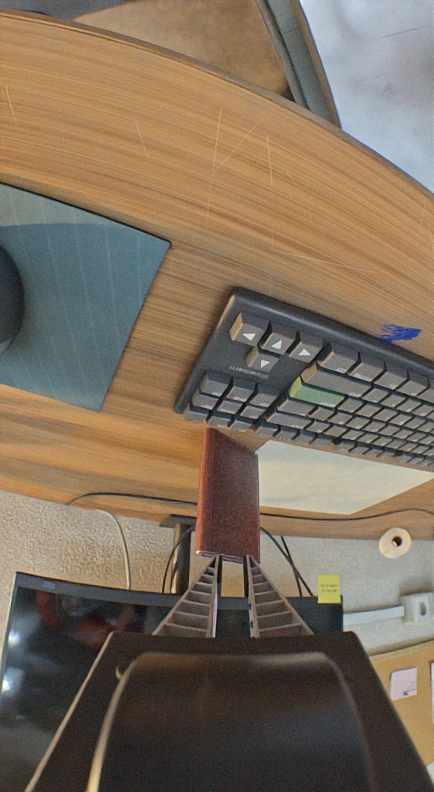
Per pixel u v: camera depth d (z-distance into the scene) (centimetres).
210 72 10.3
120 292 19.3
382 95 22.8
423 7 16.0
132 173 13.8
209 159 13.3
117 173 13.8
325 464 39.6
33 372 25.8
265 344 20.1
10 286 17.3
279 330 19.5
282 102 11.3
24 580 37.6
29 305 20.0
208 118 11.8
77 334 22.2
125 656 7.1
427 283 18.1
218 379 23.4
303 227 16.0
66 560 57.0
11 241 16.1
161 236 16.6
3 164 12.8
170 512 58.7
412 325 21.0
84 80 10.3
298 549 77.1
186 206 15.3
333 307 20.2
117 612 40.3
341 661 6.5
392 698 60.9
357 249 16.7
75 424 33.2
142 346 23.6
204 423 32.1
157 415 31.2
